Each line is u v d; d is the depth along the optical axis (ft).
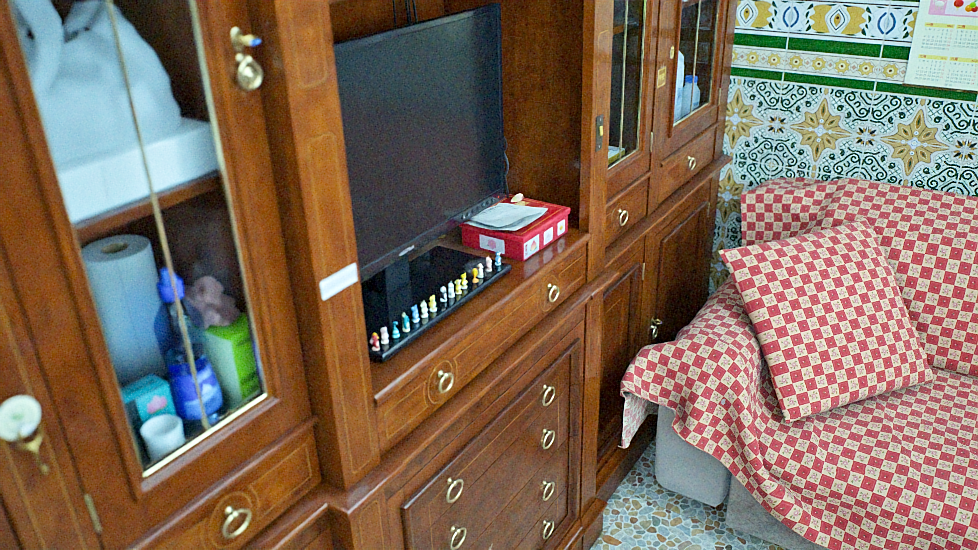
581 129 5.817
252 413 3.761
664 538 7.776
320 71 3.430
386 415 4.444
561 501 6.997
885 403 7.269
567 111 6.091
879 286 7.429
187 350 3.391
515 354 5.473
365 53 4.374
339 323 3.911
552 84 6.071
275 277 3.703
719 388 6.980
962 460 6.547
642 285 7.854
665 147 7.543
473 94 5.324
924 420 7.023
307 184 3.517
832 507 6.718
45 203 2.711
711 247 9.538
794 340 7.108
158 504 3.424
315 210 3.594
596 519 7.522
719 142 8.875
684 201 8.362
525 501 6.346
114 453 3.179
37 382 2.826
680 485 7.664
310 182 3.530
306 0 3.275
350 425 4.168
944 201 7.889
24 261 2.704
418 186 5.047
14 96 2.545
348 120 4.382
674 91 7.340
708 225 9.233
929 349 7.689
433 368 4.741
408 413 4.625
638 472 8.638
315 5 3.322
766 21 8.468
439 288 5.246
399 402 4.521
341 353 3.975
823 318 7.206
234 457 3.741
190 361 3.415
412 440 4.656
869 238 7.694
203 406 3.526
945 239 7.546
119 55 2.838
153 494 3.389
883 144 8.303
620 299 7.506
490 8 5.250
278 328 3.794
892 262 7.742
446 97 5.082
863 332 7.239
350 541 4.443
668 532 7.845
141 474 3.318
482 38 5.266
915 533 6.350
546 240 5.911
